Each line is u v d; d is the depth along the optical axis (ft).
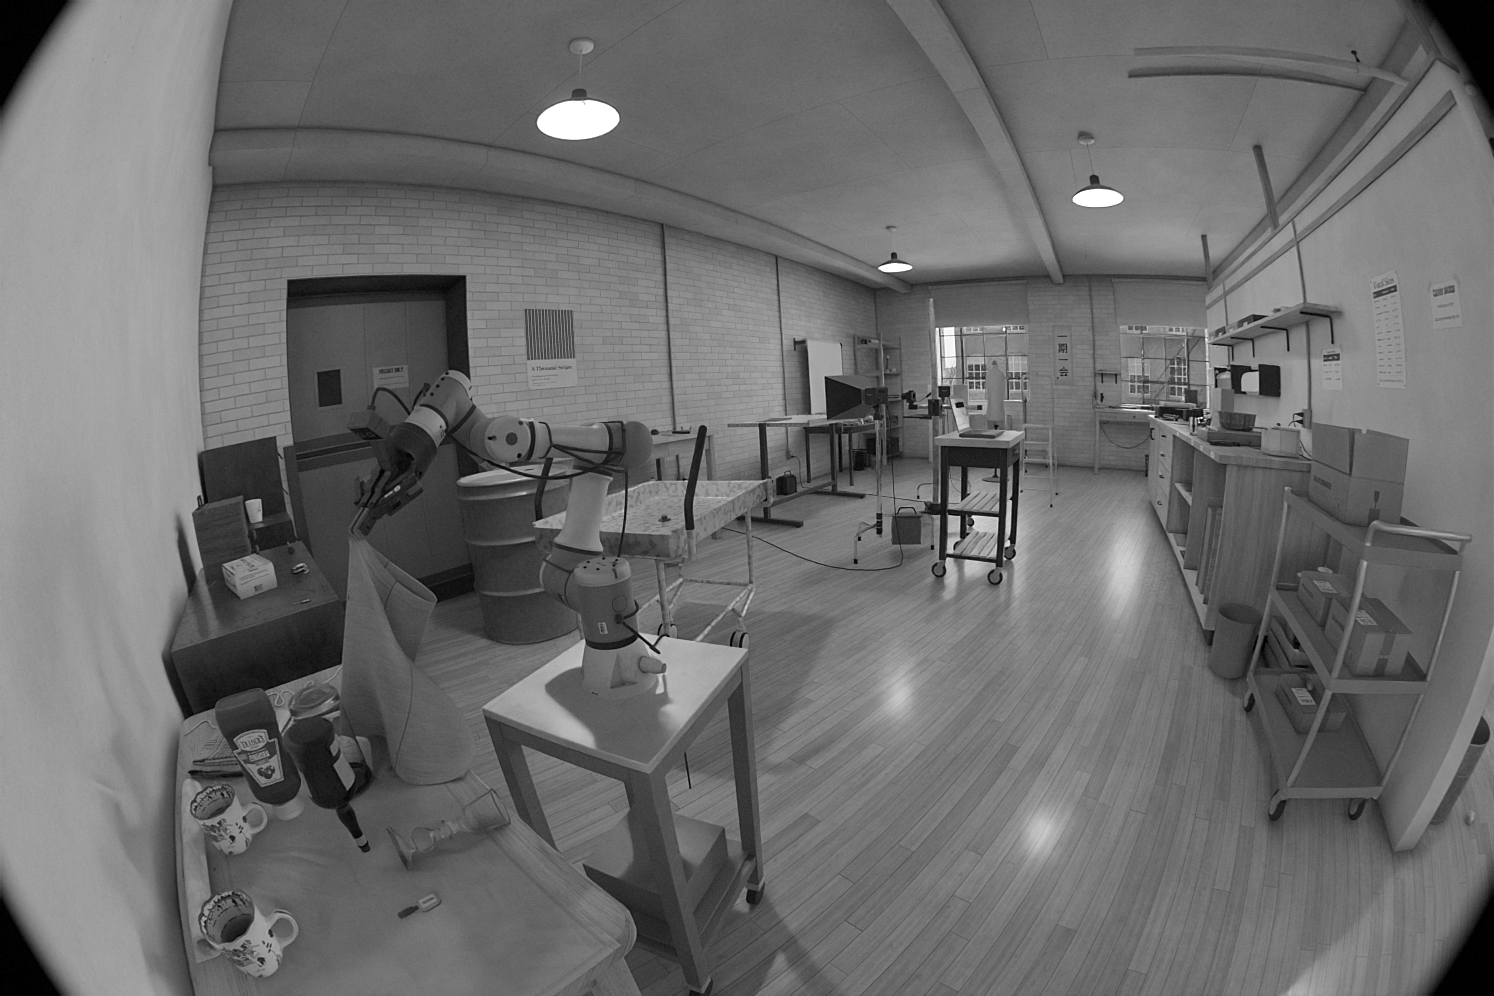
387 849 1.336
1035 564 10.630
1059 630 7.555
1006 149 8.496
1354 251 2.952
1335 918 1.147
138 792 0.828
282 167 5.813
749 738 3.147
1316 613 3.160
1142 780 3.961
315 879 1.084
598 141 8.864
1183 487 9.626
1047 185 10.890
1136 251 15.289
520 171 8.817
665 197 11.974
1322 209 3.525
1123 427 20.894
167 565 2.504
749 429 19.237
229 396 6.371
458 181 9.253
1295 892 1.727
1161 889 2.616
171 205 2.349
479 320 10.713
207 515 3.261
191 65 1.406
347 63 4.063
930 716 5.923
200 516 3.194
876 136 9.302
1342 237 3.179
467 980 0.900
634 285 14.320
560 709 2.479
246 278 6.216
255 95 3.557
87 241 0.748
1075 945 2.461
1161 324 18.582
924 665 7.152
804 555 12.669
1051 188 11.044
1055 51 5.179
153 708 1.381
